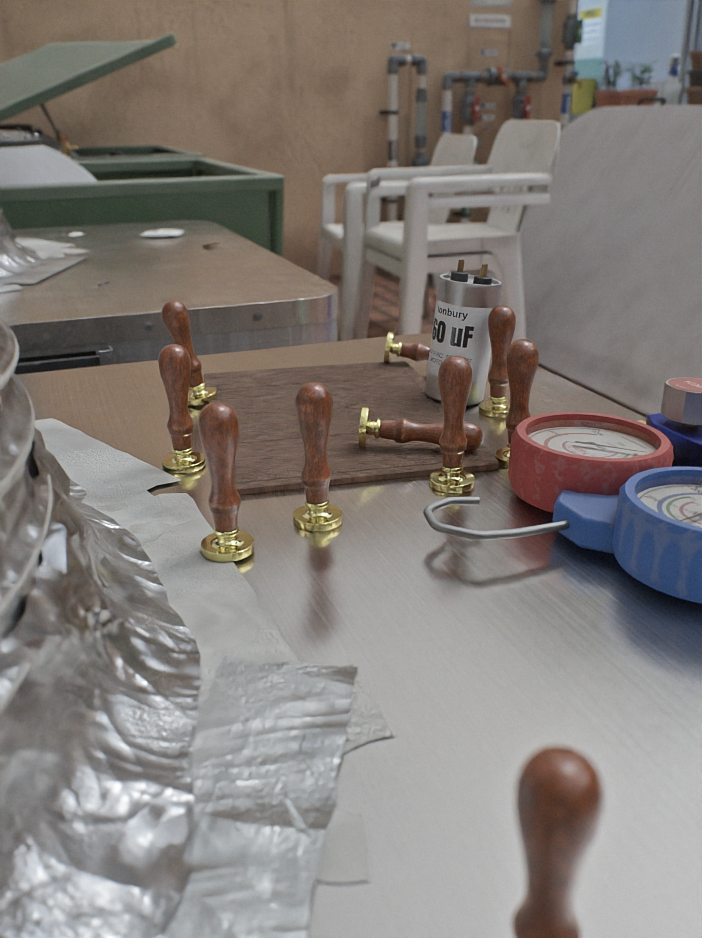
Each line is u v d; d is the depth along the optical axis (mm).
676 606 439
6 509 317
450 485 570
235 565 482
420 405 726
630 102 3548
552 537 511
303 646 411
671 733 351
